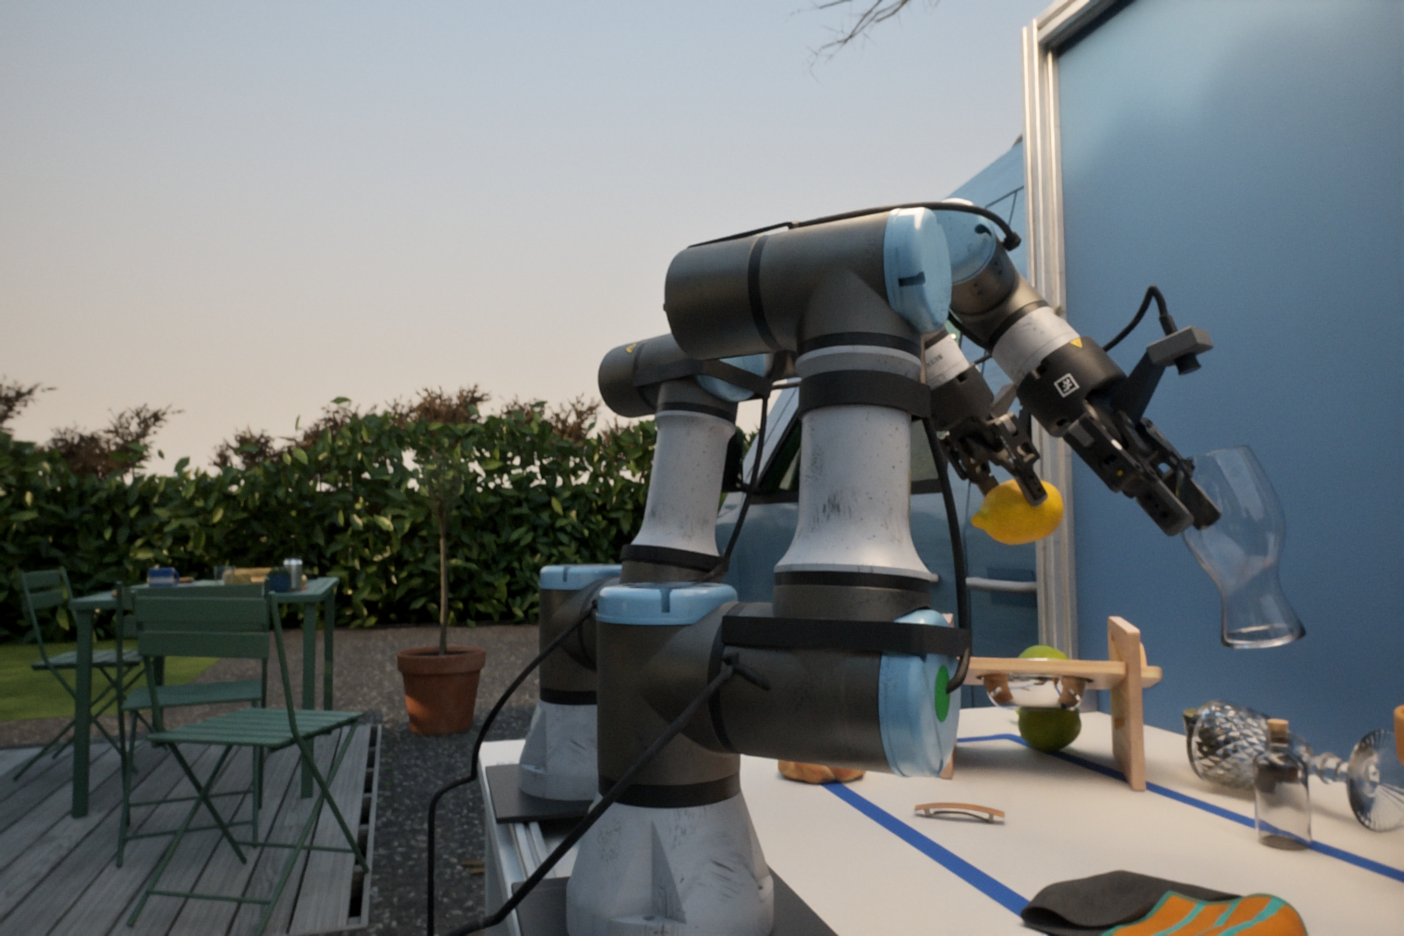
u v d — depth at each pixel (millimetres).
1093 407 734
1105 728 1238
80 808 3216
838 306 545
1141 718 948
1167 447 752
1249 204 1103
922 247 533
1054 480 1394
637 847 544
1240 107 1116
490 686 5828
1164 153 1232
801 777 987
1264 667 1078
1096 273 1357
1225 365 1135
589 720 864
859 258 544
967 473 1102
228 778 3708
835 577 508
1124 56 1305
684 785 551
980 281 736
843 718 493
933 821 859
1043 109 1430
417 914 2396
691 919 529
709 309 595
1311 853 767
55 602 4015
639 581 798
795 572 523
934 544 1899
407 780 3672
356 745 4252
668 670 547
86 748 3233
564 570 887
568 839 492
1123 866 742
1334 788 952
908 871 736
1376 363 953
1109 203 1331
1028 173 1447
